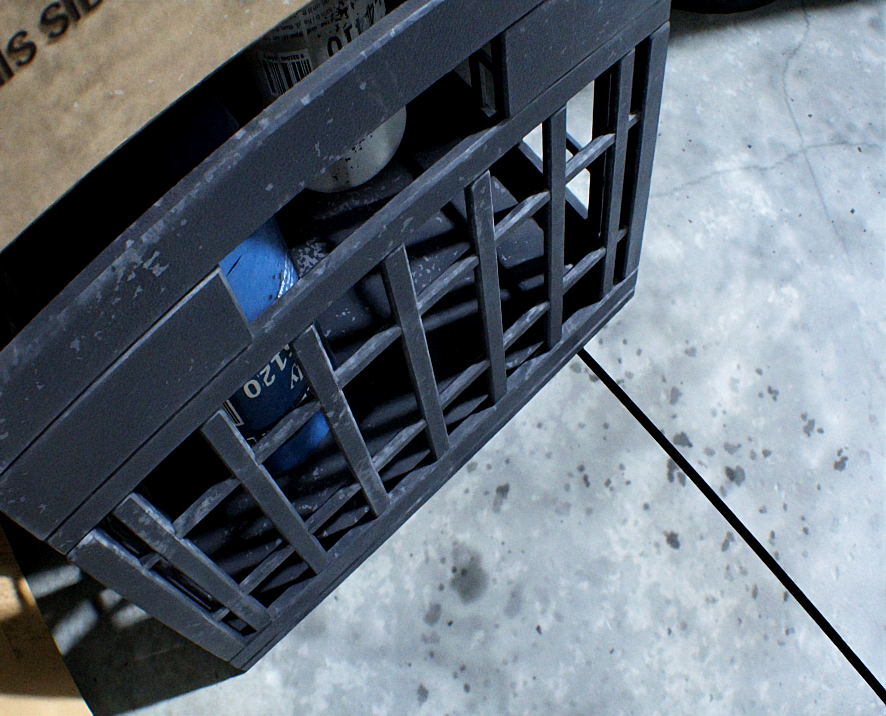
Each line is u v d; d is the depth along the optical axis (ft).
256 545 1.459
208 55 0.708
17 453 0.680
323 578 1.372
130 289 0.678
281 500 1.112
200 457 1.552
